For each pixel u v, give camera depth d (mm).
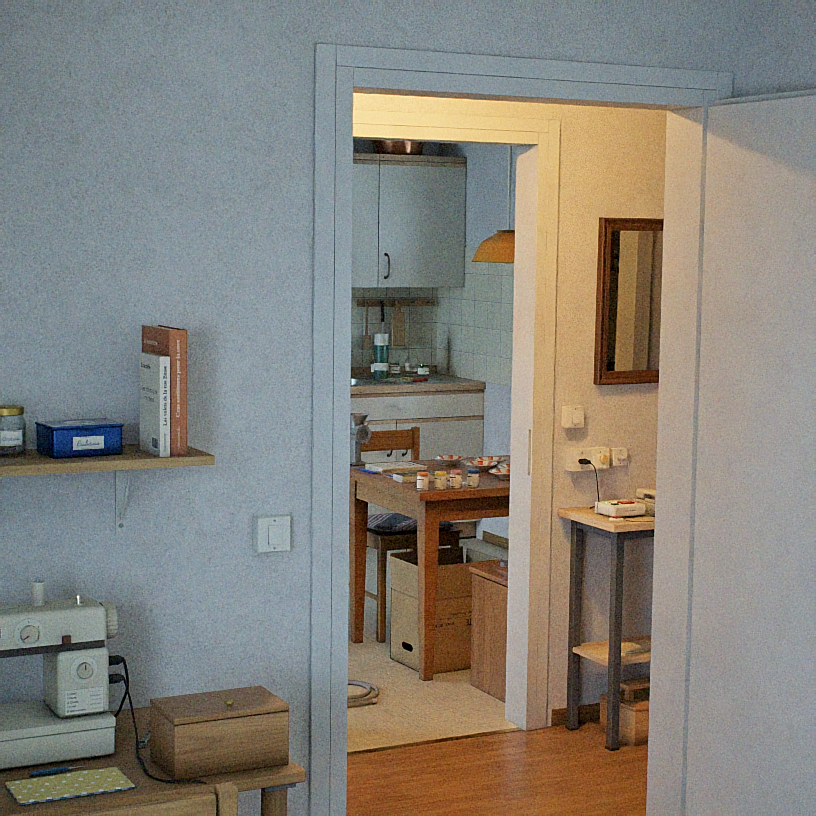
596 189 5606
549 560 5656
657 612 4025
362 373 9378
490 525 9102
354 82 3384
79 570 3233
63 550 3214
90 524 3234
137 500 3273
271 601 3429
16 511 3164
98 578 3252
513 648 5739
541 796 5020
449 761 5340
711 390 3760
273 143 3329
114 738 2992
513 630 5734
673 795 3992
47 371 3164
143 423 3159
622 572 5417
